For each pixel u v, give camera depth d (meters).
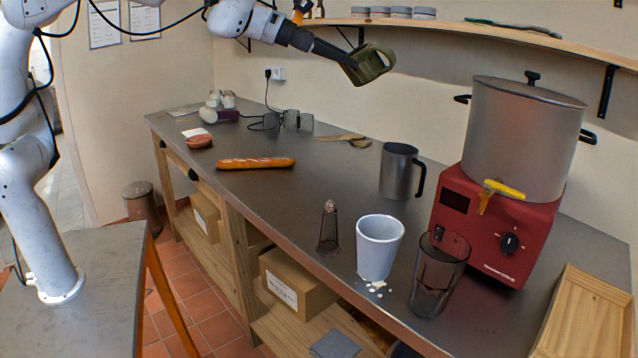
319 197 0.796
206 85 2.210
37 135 0.419
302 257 0.608
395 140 1.151
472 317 0.437
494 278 0.495
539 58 0.658
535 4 0.607
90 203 1.856
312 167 0.962
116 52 1.650
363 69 0.608
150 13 1.695
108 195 1.949
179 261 1.829
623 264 0.491
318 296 1.225
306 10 0.526
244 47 1.775
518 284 0.453
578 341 0.344
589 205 0.646
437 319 0.441
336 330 1.187
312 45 0.560
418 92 1.010
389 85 1.093
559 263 0.531
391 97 1.104
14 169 0.337
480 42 0.779
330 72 1.300
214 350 1.272
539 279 0.497
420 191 0.738
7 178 0.326
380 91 1.133
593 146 0.604
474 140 0.488
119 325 0.430
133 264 0.577
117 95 1.768
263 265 1.323
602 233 0.613
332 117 1.377
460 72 0.865
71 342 0.372
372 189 0.839
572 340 0.349
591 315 0.384
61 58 1.399
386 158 0.760
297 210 0.738
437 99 0.962
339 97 1.306
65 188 2.639
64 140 4.197
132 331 0.425
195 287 1.639
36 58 3.998
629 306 0.351
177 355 1.213
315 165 0.977
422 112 1.023
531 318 0.414
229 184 0.851
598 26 0.495
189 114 1.590
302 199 0.785
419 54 0.955
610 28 0.471
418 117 1.042
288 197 0.793
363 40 1.109
